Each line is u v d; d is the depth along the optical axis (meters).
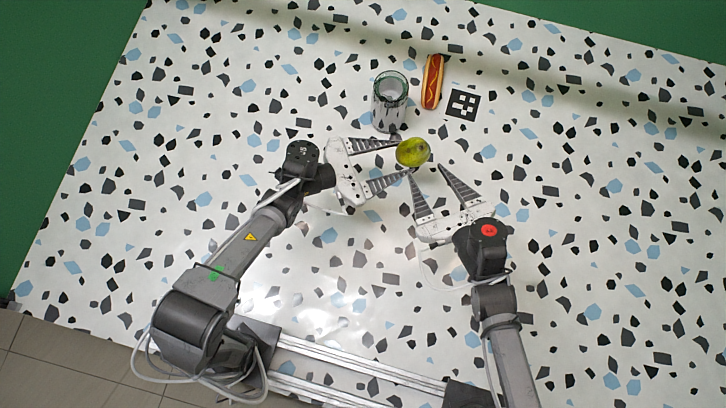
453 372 1.108
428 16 1.342
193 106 1.266
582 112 1.274
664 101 1.285
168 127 1.251
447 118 1.266
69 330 1.937
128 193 1.206
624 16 1.253
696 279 1.168
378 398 1.093
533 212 1.205
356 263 1.168
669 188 1.224
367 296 1.149
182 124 1.253
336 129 1.255
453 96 1.281
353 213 1.199
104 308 1.136
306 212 1.199
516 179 1.226
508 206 1.208
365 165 1.231
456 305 1.146
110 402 1.871
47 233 1.178
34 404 1.866
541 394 1.099
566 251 1.181
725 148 1.253
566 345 1.126
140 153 1.232
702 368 1.117
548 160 1.240
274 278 1.157
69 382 1.888
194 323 0.671
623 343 1.129
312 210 1.200
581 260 1.176
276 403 1.877
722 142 1.257
